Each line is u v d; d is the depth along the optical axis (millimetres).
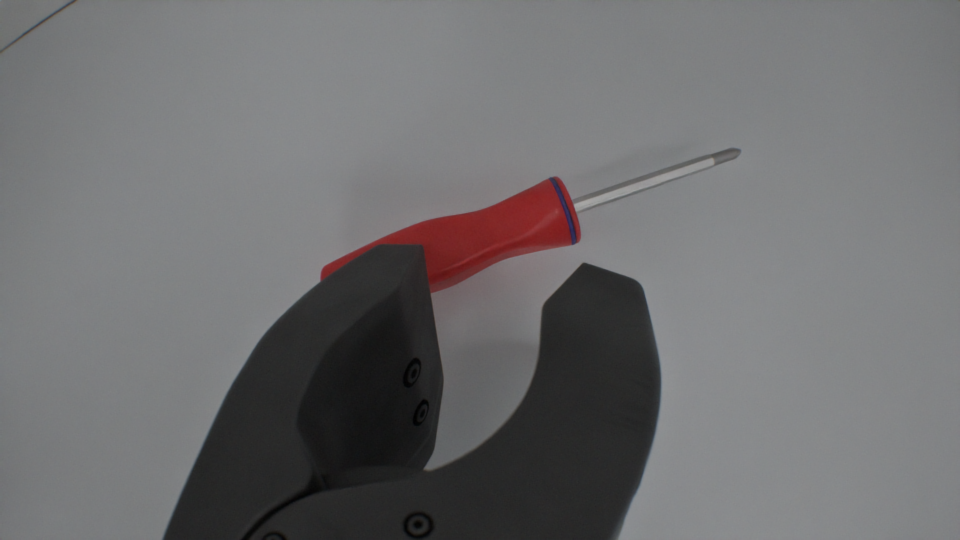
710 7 229
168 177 230
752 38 225
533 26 231
